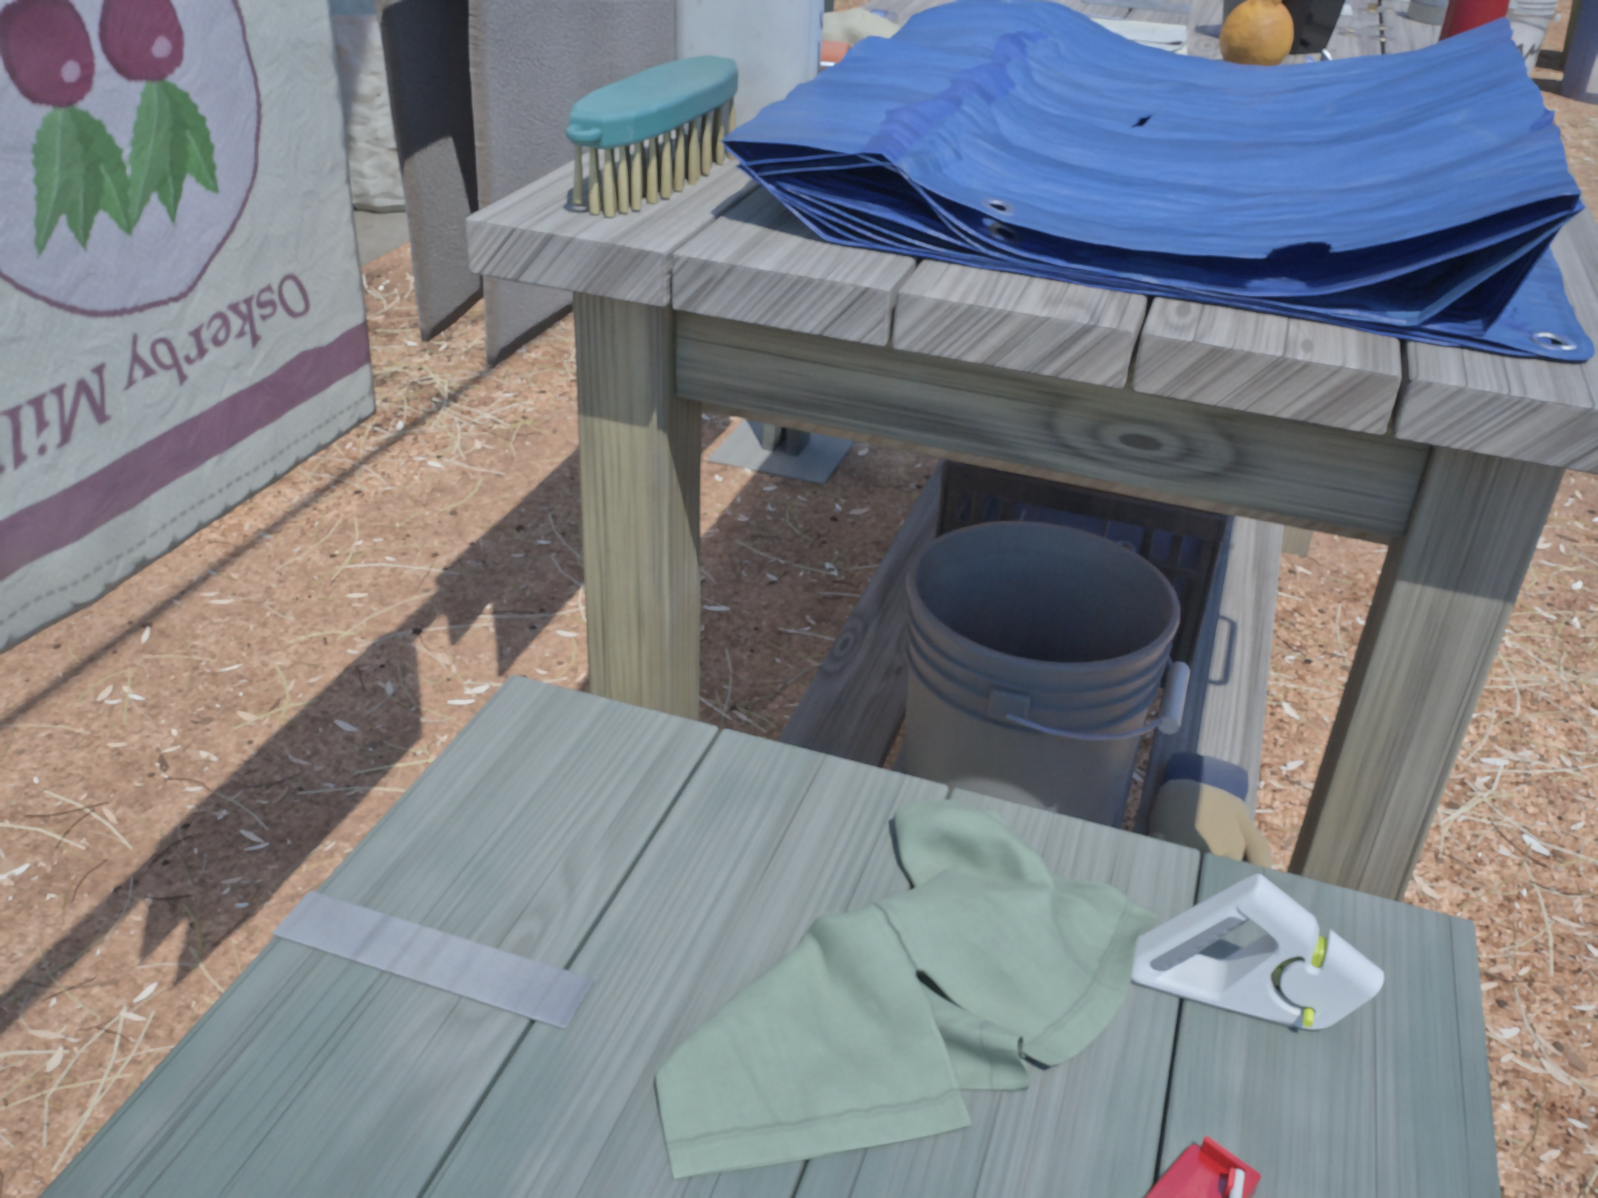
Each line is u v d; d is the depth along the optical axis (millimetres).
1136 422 881
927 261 865
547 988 716
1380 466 844
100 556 936
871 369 922
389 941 737
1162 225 857
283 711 1817
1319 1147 662
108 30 856
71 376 881
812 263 851
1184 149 1012
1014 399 900
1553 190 757
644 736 897
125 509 951
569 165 999
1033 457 915
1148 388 799
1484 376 754
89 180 865
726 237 884
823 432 1021
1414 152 921
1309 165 955
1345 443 844
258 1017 694
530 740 888
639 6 1494
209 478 1026
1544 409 735
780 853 812
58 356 869
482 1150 638
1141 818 1355
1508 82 982
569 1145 642
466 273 1451
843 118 902
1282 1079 695
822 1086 671
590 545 1053
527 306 1383
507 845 806
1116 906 782
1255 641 1628
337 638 1965
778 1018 694
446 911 761
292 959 727
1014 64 1100
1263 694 1540
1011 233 886
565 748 883
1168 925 738
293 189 1047
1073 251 863
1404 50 1532
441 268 1398
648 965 736
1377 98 1092
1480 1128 676
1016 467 984
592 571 1065
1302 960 709
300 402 1108
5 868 1559
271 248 1037
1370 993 698
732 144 882
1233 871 819
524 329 1387
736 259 850
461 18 1346
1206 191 920
